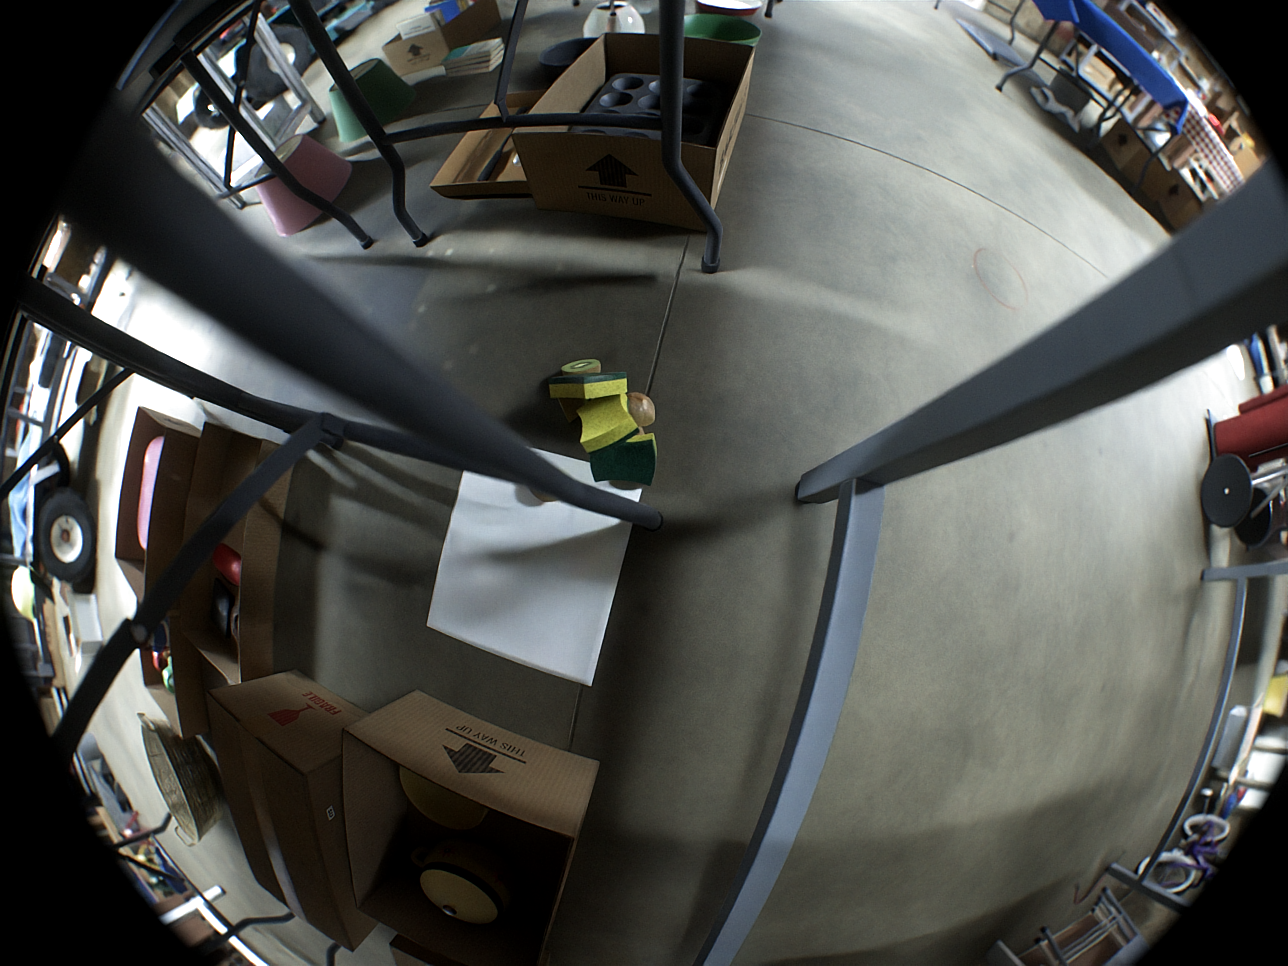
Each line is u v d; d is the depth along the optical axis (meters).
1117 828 0.410
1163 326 0.073
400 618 0.571
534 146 0.540
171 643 0.430
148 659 0.434
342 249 0.708
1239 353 0.767
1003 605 0.575
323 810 0.317
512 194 0.719
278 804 0.283
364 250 0.704
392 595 0.578
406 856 0.472
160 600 0.124
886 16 1.024
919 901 0.450
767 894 0.307
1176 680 0.501
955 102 0.854
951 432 0.236
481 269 0.683
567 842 0.500
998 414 0.188
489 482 0.611
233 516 0.201
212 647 0.484
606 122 0.397
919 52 0.936
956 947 0.387
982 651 0.562
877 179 0.738
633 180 0.597
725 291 0.671
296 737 0.363
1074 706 0.526
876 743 0.538
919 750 0.532
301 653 0.550
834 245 0.695
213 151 0.986
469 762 0.417
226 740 0.294
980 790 0.505
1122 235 0.790
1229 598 0.528
